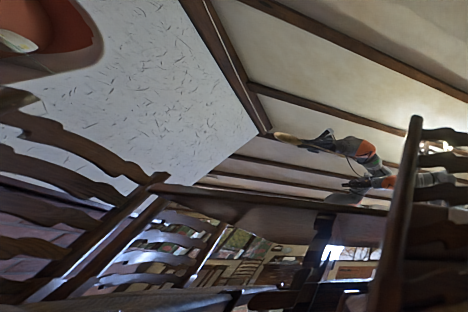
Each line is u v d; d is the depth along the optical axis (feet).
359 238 2.787
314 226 1.546
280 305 1.693
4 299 1.143
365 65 3.960
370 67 3.999
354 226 2.058
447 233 0.852
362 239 2.874
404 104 4.890
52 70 1.931
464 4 3.069
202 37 3.098
